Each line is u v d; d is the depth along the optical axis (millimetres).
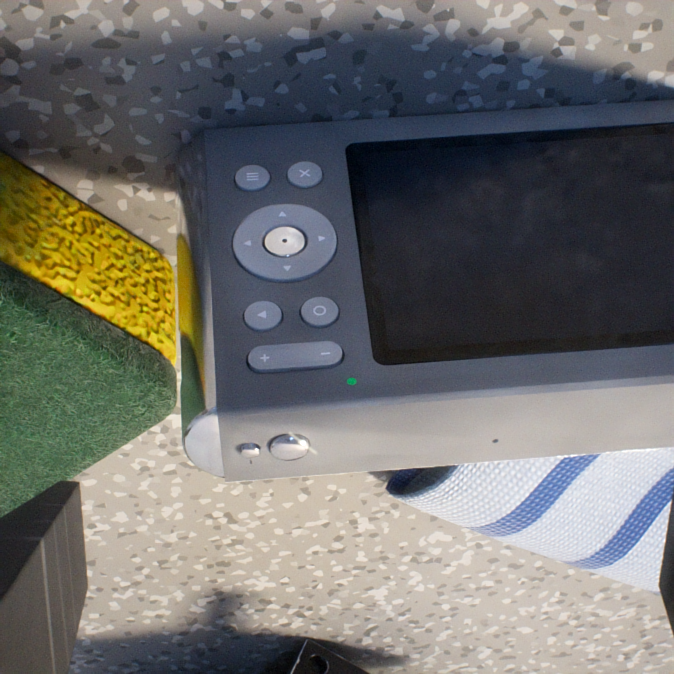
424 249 222
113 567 346
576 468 312
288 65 231
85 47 225
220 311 214
